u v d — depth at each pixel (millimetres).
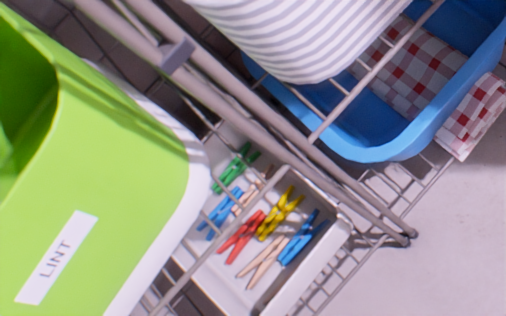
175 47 323
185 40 326
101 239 404
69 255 382
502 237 825
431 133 767
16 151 525
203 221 779
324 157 522
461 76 693
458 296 801
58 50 421
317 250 692
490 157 872
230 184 804
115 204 403
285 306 708
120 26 288
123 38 294
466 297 799
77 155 359
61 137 343
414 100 804
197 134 849
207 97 366
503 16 789
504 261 811
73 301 403
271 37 423
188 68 449
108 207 398
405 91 811
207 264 760
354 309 813
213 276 743
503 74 921
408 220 853
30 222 344
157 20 304
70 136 350
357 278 829
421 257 829
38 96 533
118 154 393
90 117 368
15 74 503
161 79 734
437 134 783
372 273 829
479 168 868
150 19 301
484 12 838
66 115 347
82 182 369
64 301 395
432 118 678
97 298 424
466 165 873
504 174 860
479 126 777
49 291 379
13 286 349
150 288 863
